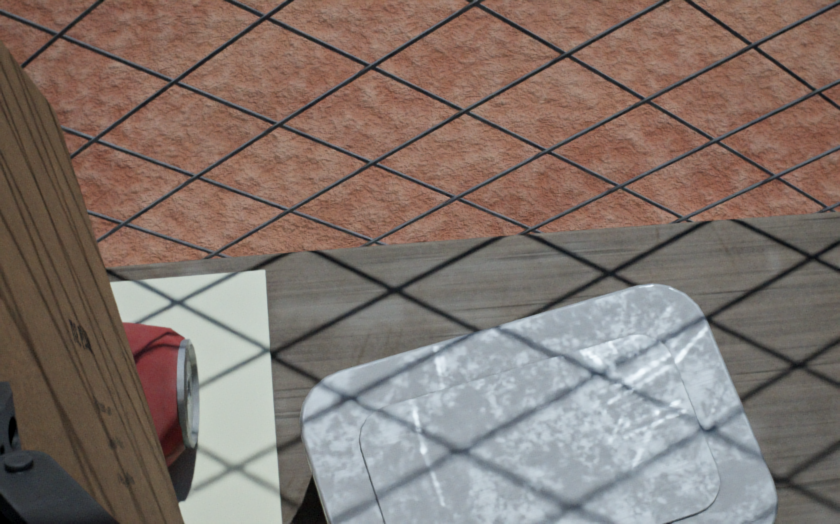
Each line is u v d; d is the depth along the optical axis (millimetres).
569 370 610
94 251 580
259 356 676
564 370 610
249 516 644
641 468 594
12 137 438
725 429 604
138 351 640
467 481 588
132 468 472
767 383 686
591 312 623
